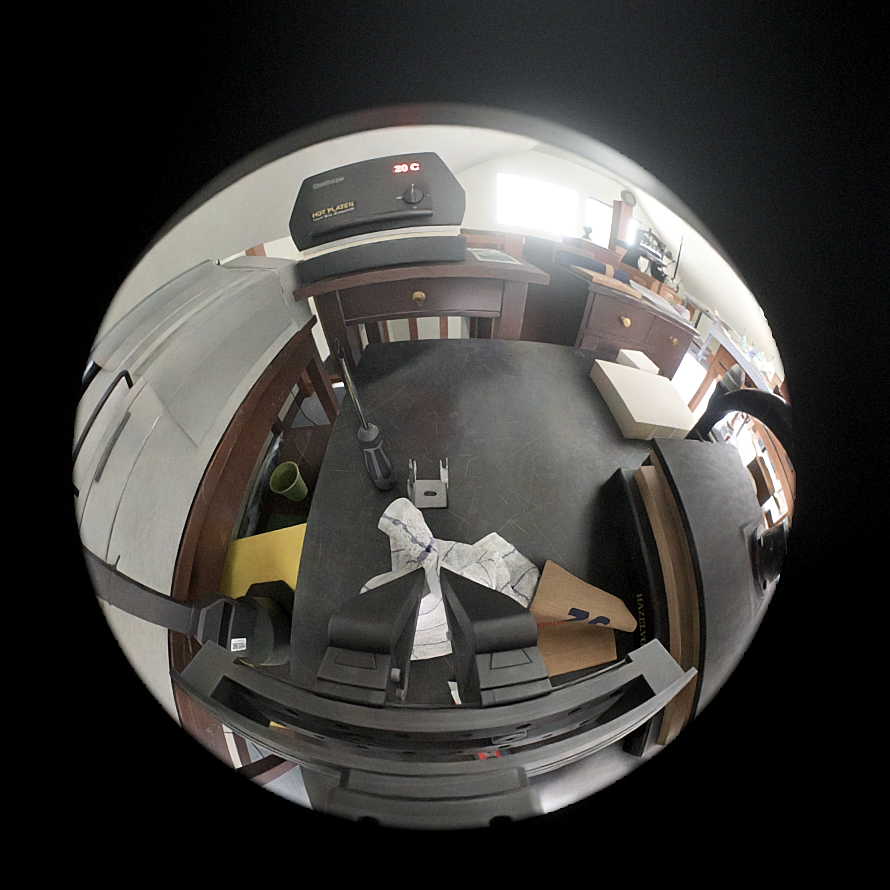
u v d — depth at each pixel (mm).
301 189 226
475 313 564
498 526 286
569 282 551
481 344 527
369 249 402
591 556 251
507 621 59
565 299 609
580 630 200
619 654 172
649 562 190
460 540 279
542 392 422
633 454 334
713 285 1048
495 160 1319
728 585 82
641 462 324
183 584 189
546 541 270
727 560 96
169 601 125
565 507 293
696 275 1337
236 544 415
